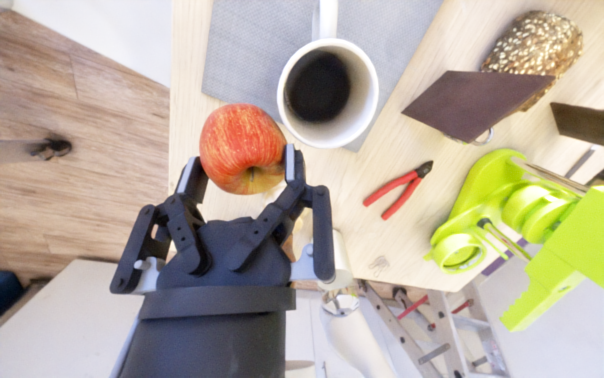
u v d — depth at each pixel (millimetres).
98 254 1314
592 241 215
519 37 217
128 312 1132
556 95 282
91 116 895
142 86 855
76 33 412
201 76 230
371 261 437
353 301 270
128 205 1146
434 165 323
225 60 219
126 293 123
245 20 204
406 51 231
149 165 1036
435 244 386
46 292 1083
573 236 230
